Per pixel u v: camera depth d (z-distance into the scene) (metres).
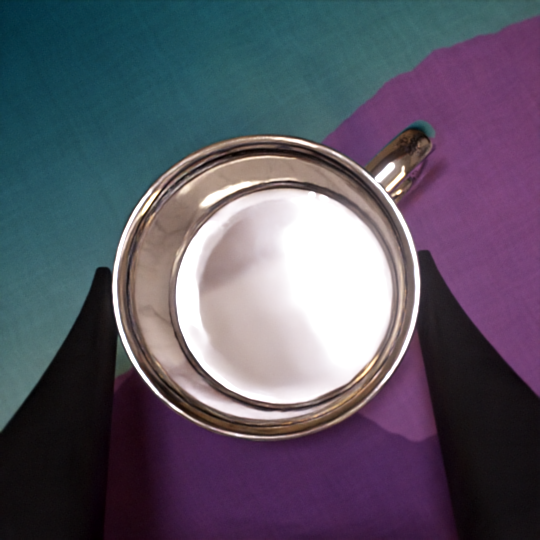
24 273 0.354
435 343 0.276
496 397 0.258
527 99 0.343
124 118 0.354
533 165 0.341
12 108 0.358
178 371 0.314
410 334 0.288
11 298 0.354
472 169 0.343
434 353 0.277
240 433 0.291
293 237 0.346
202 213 0.342
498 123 0.343
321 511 0.341
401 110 0.346
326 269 0.344
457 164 0.343
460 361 0.267
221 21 0.353
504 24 0.345
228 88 0.352
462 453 0.249
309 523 0.341
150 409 0.348
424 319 0.289
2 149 0.357
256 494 0.343
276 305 0.345
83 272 0.353
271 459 0.344
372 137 0.347
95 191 0.354
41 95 0.357
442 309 0.282
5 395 0.352
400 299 0.293
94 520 0.245
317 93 0.349
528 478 0.239
